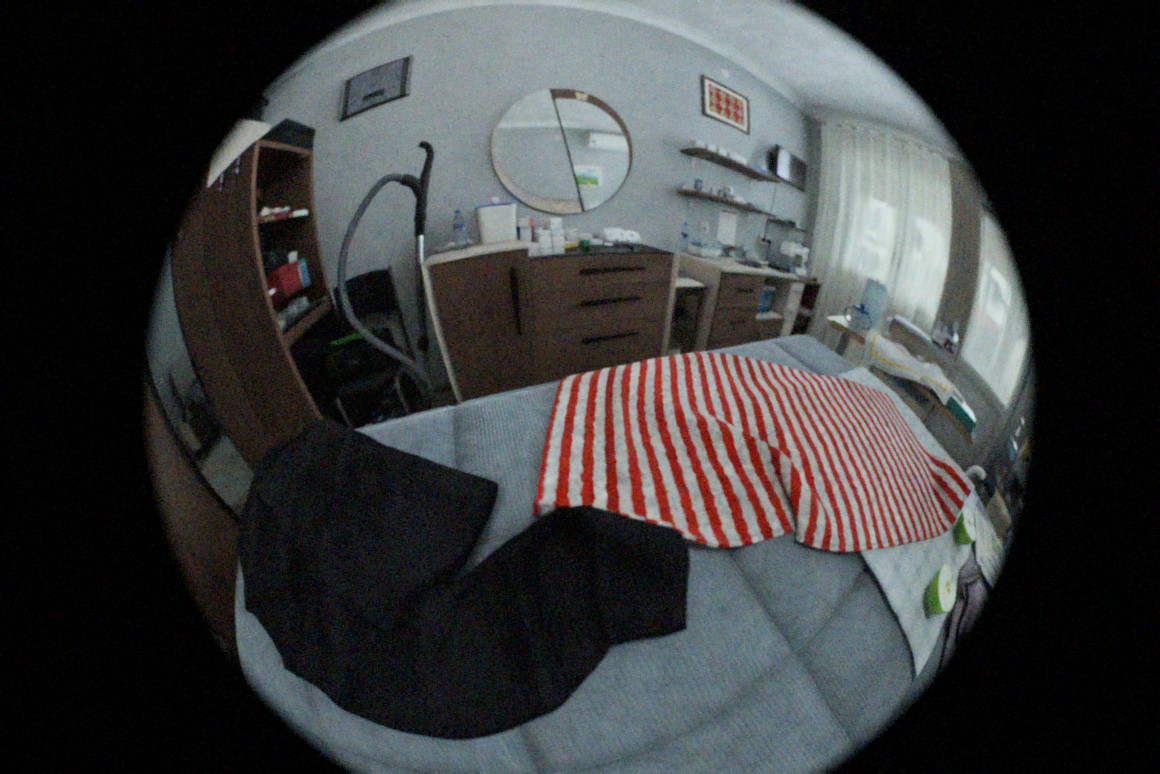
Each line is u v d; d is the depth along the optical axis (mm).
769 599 199
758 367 541
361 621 144
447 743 72
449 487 280
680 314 1688
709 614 195
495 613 191
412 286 1272
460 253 958
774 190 1624
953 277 515
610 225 1492
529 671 142
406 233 1088
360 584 171
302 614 116
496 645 166
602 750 90
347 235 622
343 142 565
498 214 1086
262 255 450
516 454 362
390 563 196
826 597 177
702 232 1688
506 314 1121
